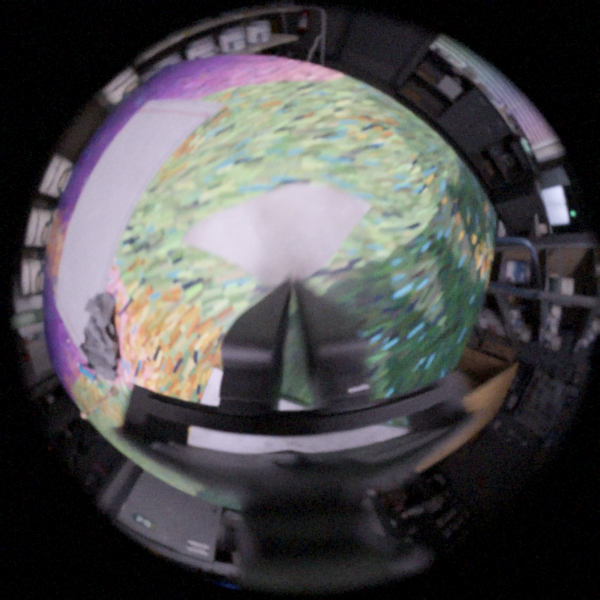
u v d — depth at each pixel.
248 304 0.183
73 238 0.103
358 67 0.699
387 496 0.747
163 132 0.120
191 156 0.145
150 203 0.145
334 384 0.051
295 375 0.200
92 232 0.120
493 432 1.056
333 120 0.162
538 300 0.502
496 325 0.974
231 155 0.155
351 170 0.177
